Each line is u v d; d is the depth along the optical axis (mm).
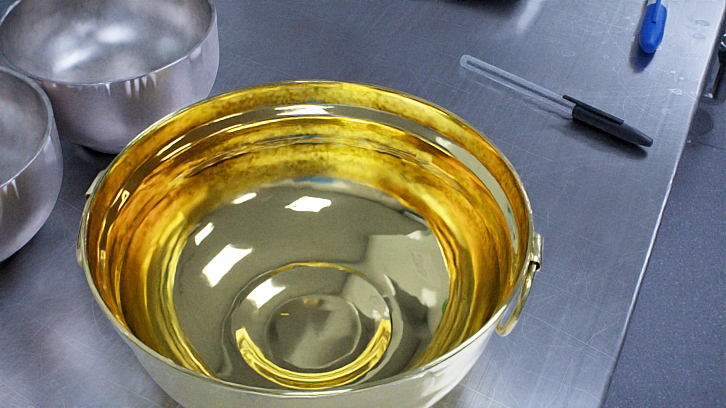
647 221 541
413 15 701
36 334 476
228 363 454
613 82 642
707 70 656
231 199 507
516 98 627
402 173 504
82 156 578
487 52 666
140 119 527
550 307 493
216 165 495
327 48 668
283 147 507
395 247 505
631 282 506
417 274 493
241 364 455
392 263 501
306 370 459
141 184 457
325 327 479
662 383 1557
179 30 609
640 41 663
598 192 559
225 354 459
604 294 500
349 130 502
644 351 1606
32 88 503
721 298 1696
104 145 543
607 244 527
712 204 1880
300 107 497
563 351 472
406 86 635
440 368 365
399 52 665
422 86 635
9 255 479
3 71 513
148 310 454
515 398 451
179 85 530
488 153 457
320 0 715
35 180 463
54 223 535
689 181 1931
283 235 513
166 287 472
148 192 465
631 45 675
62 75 596
